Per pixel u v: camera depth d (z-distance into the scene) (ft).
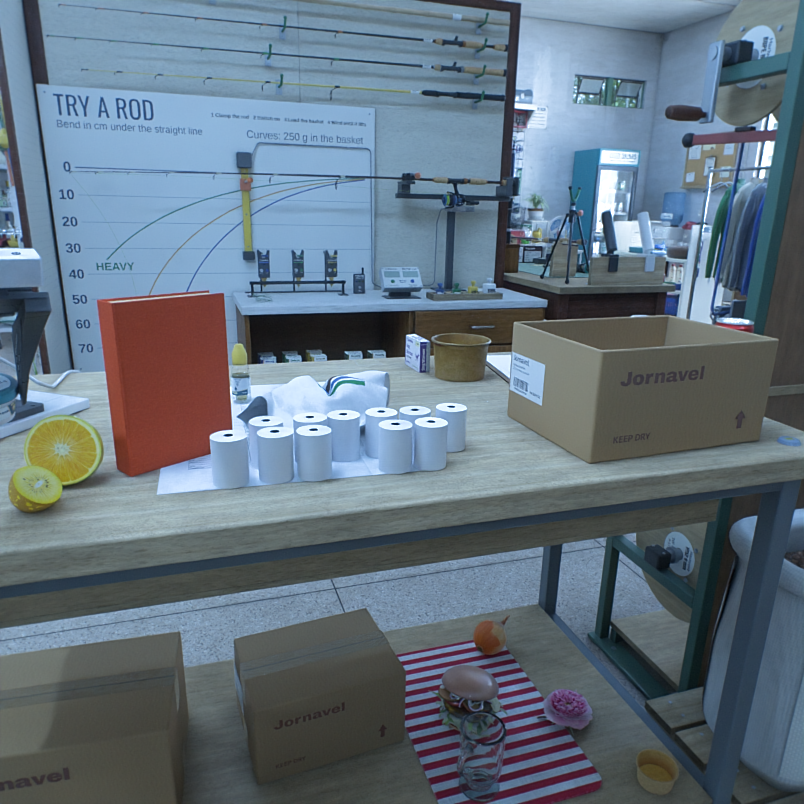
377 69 9.196
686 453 3.014
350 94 9.181
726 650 4.291
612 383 2.774
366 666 4.066
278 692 3.832
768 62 4.018
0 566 2.040
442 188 9.978
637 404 2.857
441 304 8.921
